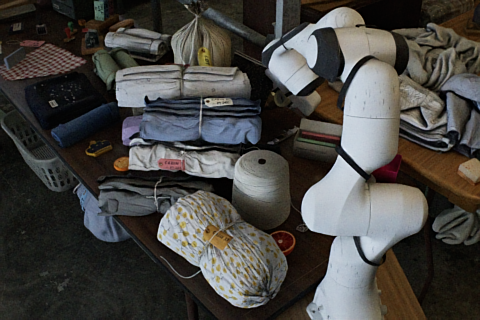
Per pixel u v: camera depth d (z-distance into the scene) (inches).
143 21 171.38
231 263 44.62
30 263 87.16
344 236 43.29
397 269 51.77
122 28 89.47
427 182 62.55
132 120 66.24
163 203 55.38
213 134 55.85
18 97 76.90
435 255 88.07
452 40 79.48
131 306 80.34
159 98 57.44
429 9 111.65
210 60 71.56
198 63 72.54
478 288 81.73
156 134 55.35
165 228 49.11
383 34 40.20
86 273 85.67
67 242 91.39
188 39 71.92
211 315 46.05
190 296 48.22
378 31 40.39
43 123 69.56
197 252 47.51
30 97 73.16
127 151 65.60
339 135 64.07
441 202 99.06
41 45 91.78
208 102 56.16
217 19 84.48
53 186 101.09
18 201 100.11
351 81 38.17
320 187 39.57
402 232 39.00
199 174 55.94
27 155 95.78
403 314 47.25
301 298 49.18
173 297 81.89
